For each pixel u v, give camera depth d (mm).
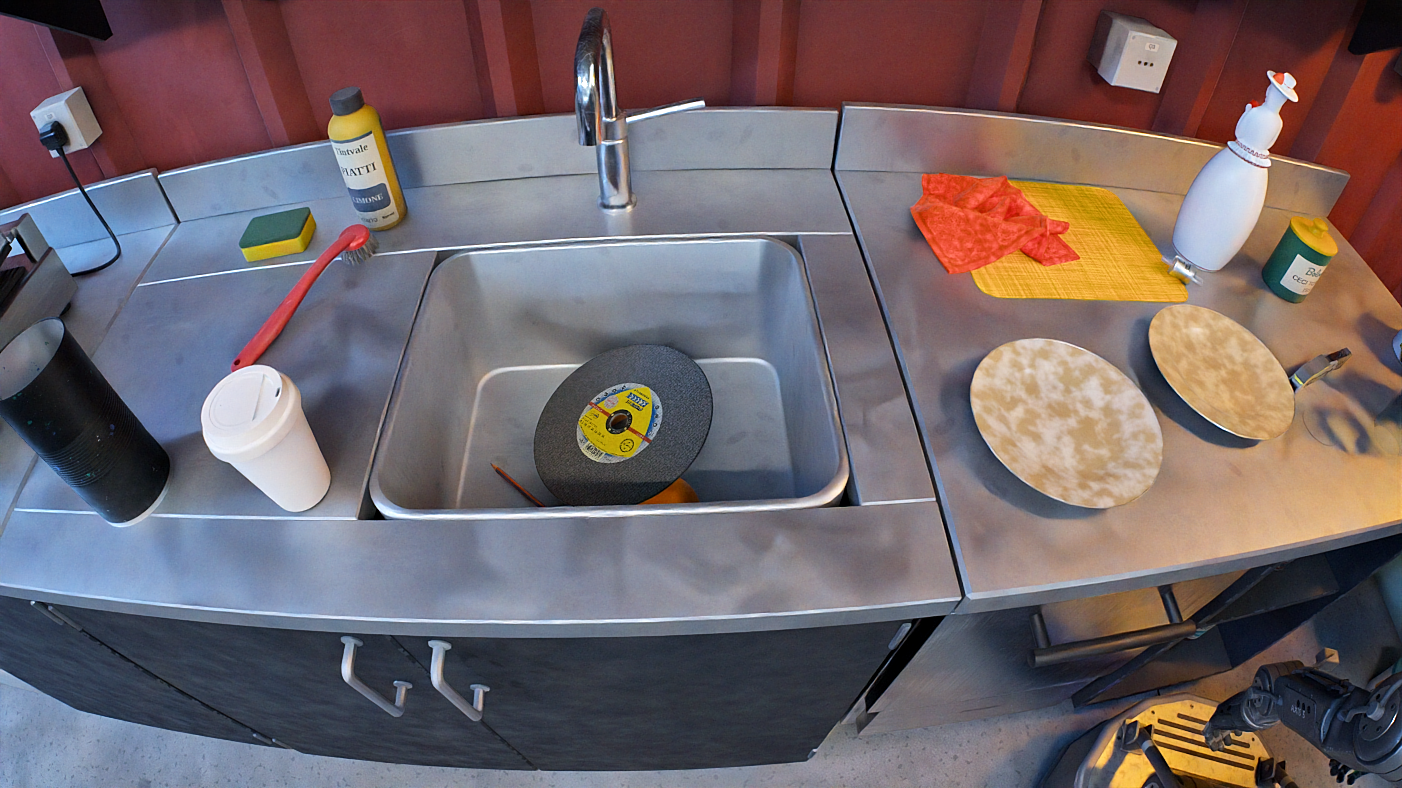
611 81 707
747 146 882
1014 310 739
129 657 700
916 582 533
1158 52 727
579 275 836
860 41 820
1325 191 903
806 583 534
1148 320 737
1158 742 1000
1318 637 1328
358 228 776
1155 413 645
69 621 601
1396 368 702
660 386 823
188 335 715
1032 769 1212
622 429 805
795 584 534
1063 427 625
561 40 803
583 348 936
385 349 694
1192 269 763
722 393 931
